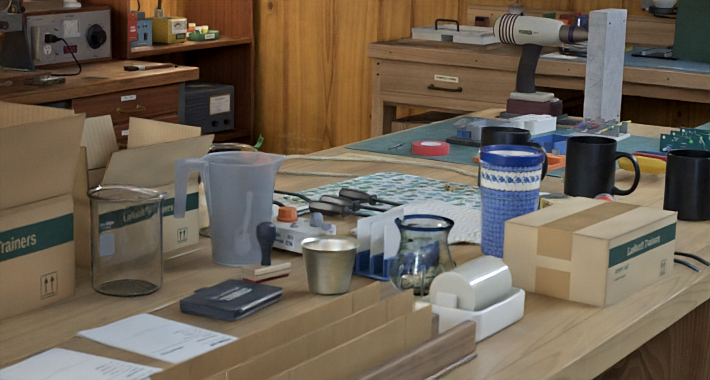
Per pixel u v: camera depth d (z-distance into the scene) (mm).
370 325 1472
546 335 1609
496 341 1582
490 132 2344
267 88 5721
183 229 1947
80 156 1789
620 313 1702
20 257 1613
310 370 1298
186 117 5454
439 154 2668
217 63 5759
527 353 1544
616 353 1634
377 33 5412
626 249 1745
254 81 5748
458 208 2155
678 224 2175
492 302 1621
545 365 1506
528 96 3129
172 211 1924
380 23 5397
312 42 5569
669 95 4150
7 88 4230
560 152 2710
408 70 4554
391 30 5376
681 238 2086
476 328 1565
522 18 3117
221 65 5750
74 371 1440
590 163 2275
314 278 1736
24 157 1576
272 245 1797
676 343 2480
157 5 5683
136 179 1842
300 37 5594
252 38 5653
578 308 1717
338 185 2375
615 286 1737
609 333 1623
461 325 1501
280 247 1938
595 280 1723
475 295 1575
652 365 2511
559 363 1514
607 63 3012
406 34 5345
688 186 2183
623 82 4216
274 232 1790
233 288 1704
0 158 1541
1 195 1566
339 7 5479
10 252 1598
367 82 5472
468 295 1575
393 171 2522
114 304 1679
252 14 5631
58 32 4743
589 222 1782
